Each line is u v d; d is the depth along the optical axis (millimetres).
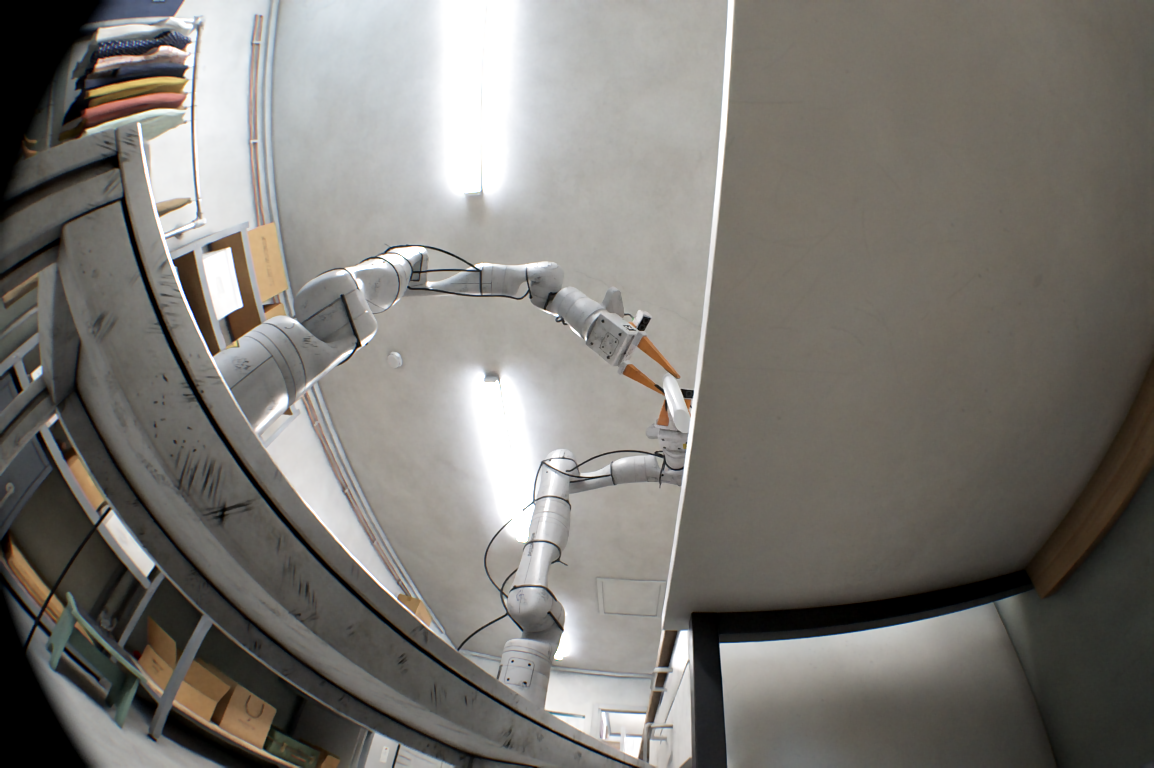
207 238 1065
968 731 327
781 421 291
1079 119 143
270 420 280
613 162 1778
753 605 426
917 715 374
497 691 260
